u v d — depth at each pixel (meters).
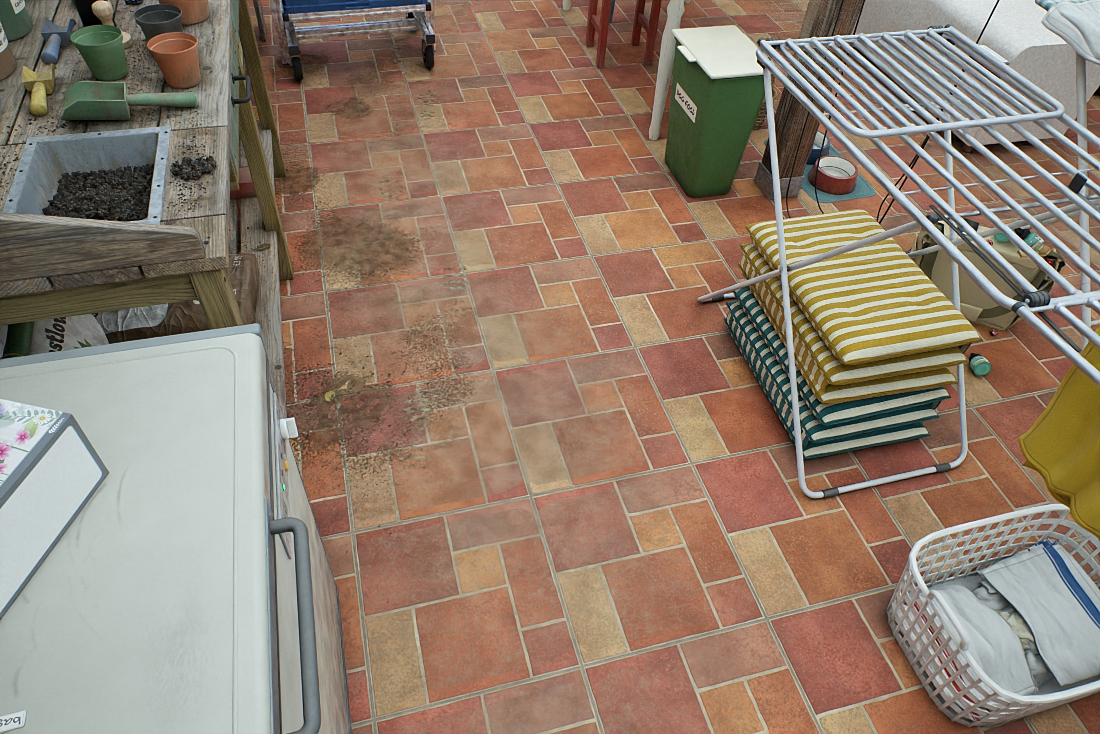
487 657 1.666
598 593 1.782
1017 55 2.879
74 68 1.532
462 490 1.956
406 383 2.195
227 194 1.286
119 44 1.475
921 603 1.595
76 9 1.715
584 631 1.718
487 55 3.630
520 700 1.607
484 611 1.737
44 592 0.844
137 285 1.182
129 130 1.385
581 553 1.851
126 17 1.701
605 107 3.350
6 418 0.857
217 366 1.083
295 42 3.200
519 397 2.180
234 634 0.821
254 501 0.938
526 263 2.592
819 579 1.838
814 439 1.995
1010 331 2.488
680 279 2.576
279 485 1.084
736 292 2.276
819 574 1.847
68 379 1.052
